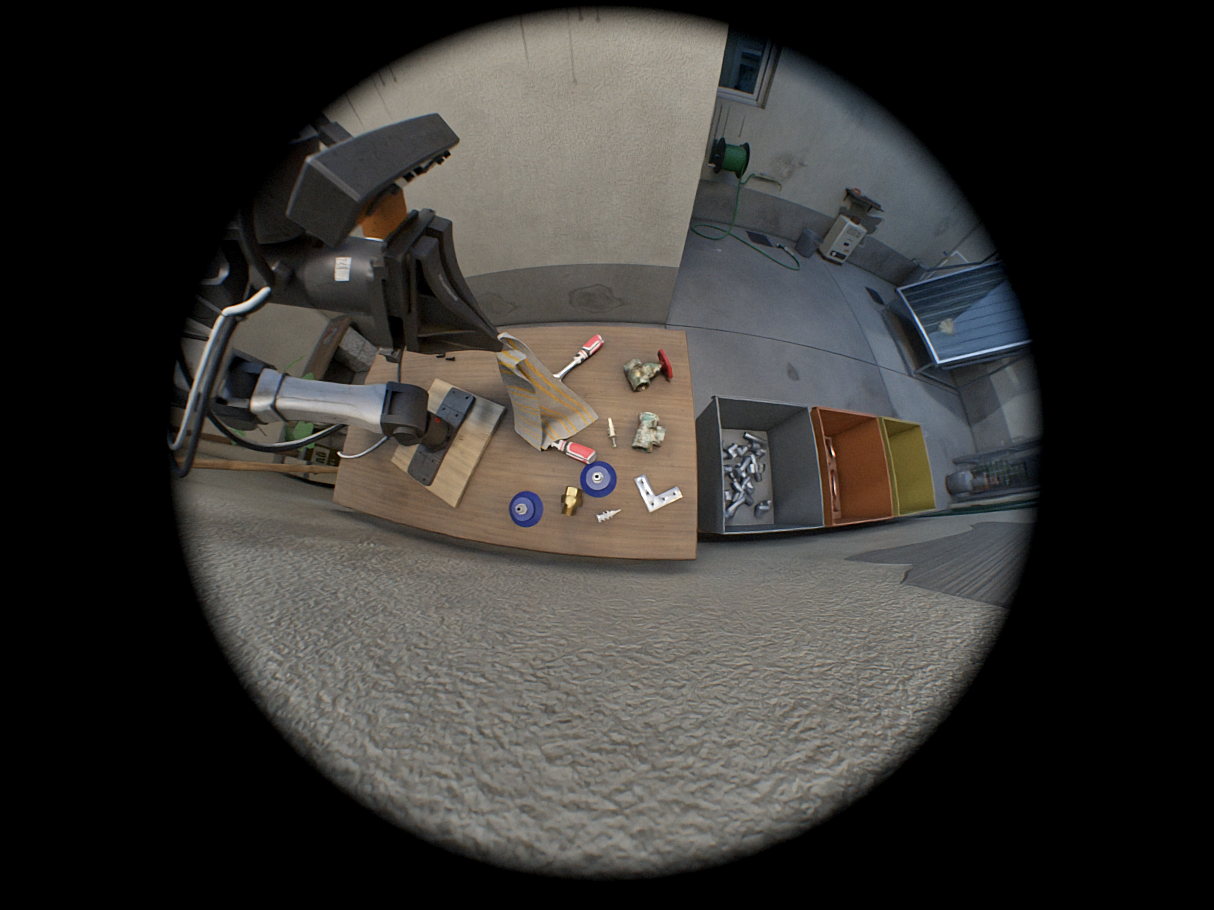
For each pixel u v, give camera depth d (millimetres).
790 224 1694
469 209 723
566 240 932
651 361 452
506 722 61
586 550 361
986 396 923
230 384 104
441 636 114
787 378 1343
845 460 789
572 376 448
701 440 785
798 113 664
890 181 767
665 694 87
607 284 1196
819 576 244
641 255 999
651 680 99
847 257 1773
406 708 51
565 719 69
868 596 147
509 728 58
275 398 152
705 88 285
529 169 594
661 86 303
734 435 904
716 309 1512
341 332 1126
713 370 1366
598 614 191
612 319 1472
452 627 129
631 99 354
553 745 53
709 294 1559
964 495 978
